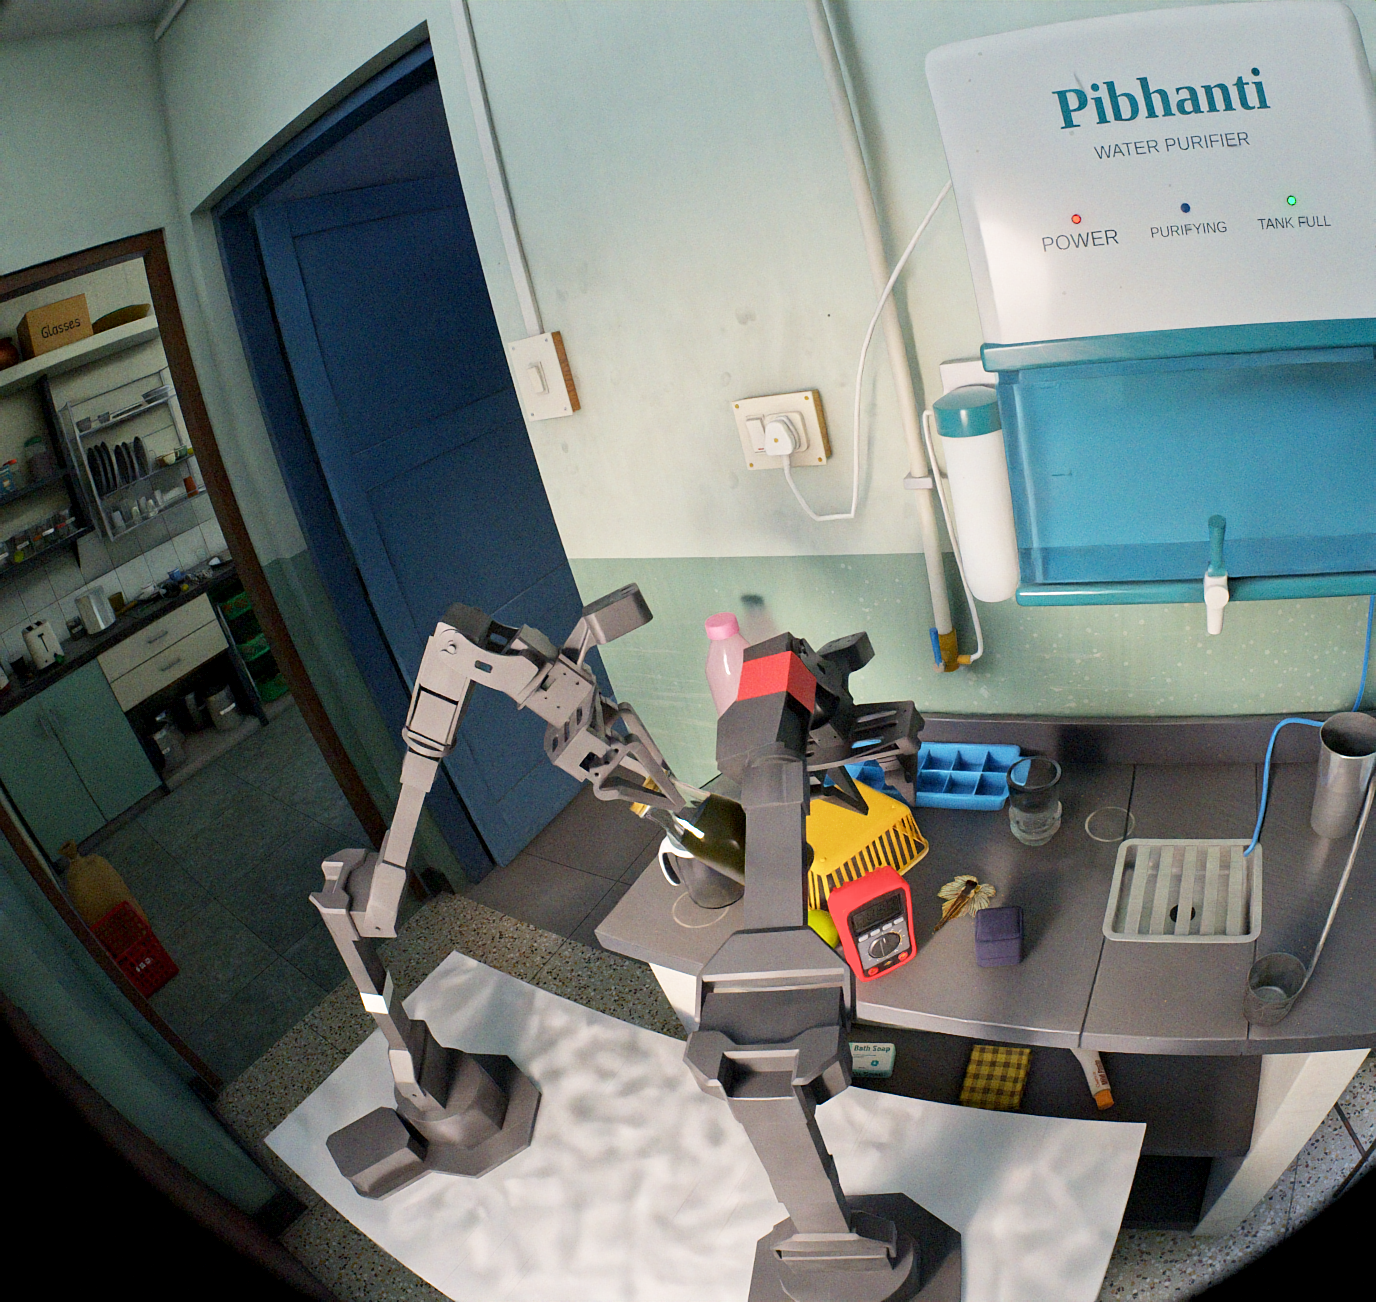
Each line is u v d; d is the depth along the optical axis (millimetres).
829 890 885
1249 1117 676
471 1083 728
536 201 1054
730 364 1018
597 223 1024
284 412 1757
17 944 737
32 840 2263
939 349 887
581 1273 524
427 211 2112
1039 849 855
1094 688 953
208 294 1584
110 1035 870
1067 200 561
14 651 2659
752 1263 526
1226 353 547
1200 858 773
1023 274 602
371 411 1961
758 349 992
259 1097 1354
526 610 2425
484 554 2298
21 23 972
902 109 792
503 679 563
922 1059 978
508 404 2395
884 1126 672
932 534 938
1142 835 817
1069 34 504
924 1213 544
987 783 985
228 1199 894
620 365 1097
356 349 1916
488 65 998
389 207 1982
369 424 1955
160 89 1428
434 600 2124
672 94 902
